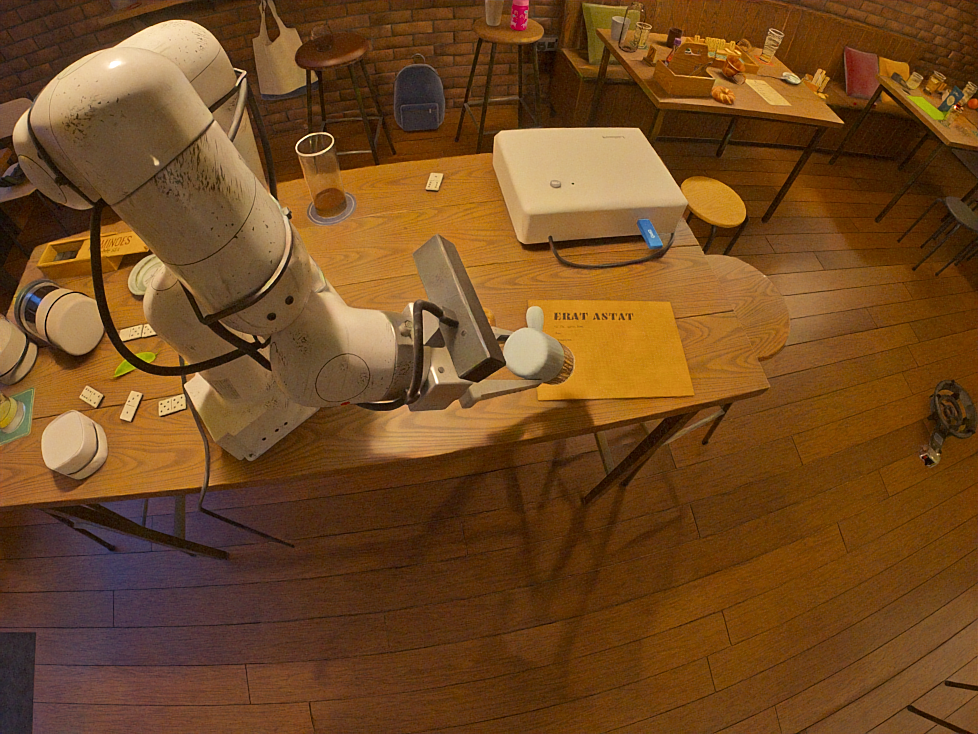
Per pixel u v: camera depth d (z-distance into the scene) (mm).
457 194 831
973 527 1509
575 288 738
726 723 1197
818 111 1661
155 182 191
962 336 2058
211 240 226
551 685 1271
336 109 2461
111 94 157
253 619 1308
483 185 846
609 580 1440
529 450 1649
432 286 368
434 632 1340
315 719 1174
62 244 709
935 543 1480
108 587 1288
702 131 2528
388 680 1256
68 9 1460
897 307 2113
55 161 193
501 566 1453
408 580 1416
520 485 1588
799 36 2294
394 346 360
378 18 2025
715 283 764
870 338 1987
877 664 1259
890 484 1612
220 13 1761
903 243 2402
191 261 229
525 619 1373
